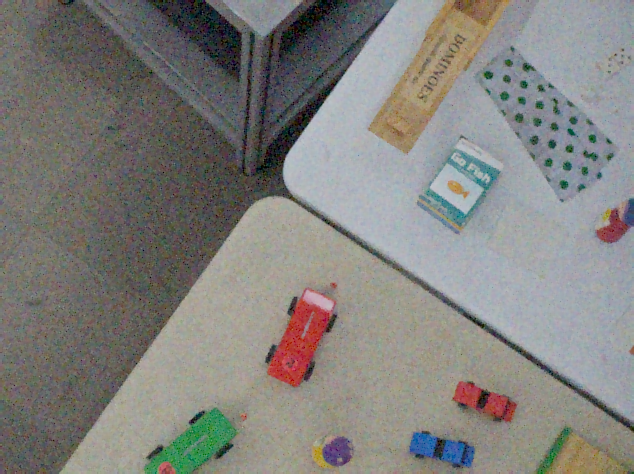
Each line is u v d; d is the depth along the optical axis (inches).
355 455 47.86
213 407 48.41
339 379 48.68
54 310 78.97
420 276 50.01
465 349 48.97
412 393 48.50
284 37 74.29
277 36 57.42
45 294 79.26
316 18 77.08
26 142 82.08
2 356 78.17
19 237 80.30
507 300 49.50
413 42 52.60
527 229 50.23
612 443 47.85
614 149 51.18
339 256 50.04
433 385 48.58
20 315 78.89
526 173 50.97
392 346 49.02
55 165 81.62
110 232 80.36
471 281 49.72
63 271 79.67
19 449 76.55
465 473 47.61
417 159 51.15
